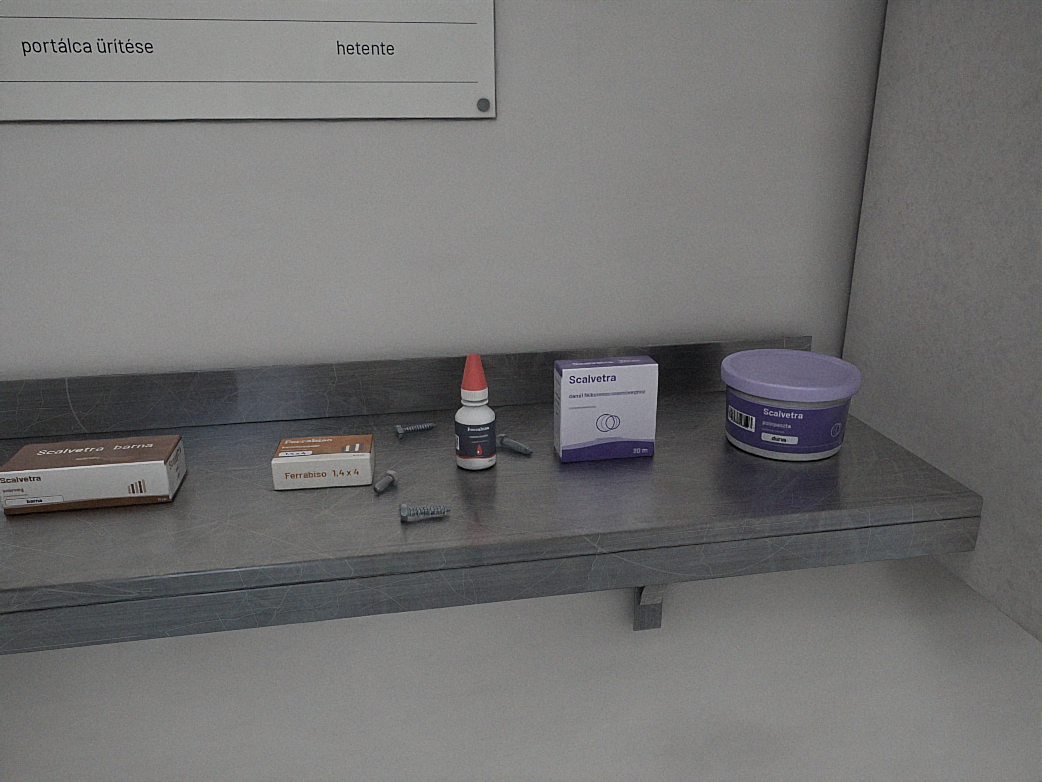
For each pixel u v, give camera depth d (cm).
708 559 42.0
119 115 48.7
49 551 39.0
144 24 47.4
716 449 50.5
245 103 49.7
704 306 60.0
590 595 66.5
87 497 43.0
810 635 72.1
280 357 55.6
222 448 51.1
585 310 58.4
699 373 60.3
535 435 52.9
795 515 42.2
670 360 59.5
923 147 51.6
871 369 58.7
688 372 60.1
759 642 71.3
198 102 49.2
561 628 67.0
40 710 61.0
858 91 56.8
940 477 46.4
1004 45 44.4
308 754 66.6
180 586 37.3
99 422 53.5
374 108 51.1
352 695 65.5
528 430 53.7
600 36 52.5
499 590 40.4
